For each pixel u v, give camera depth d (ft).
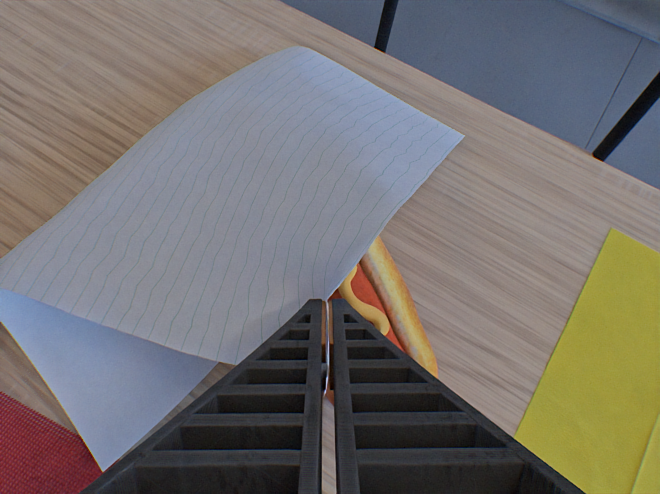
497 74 4.434
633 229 0.884
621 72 4.520
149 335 0.595
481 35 4.663
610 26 4.810
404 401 0.318
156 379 0.703
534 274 0.833
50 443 0.669
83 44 1.032
